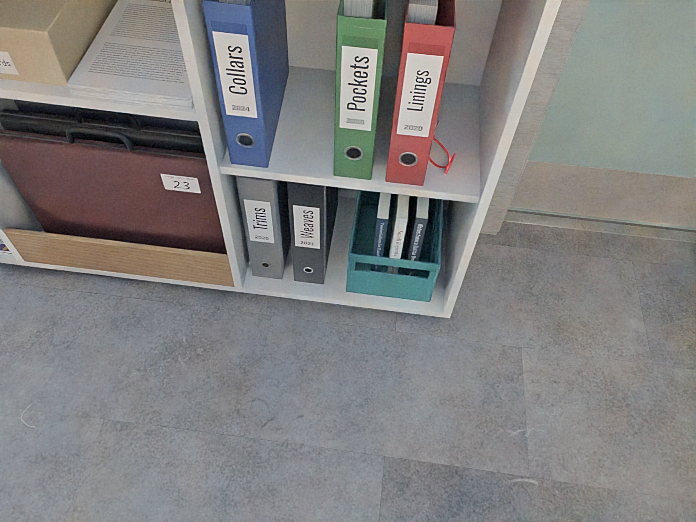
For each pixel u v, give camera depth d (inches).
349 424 51.29
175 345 55.09
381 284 53.29
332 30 46.49
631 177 59.95
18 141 46.48
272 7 39.16
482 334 56.93
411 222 53.93
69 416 50.90
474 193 41.95
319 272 53.83
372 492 48.10
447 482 48.78
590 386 54.22
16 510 46.52
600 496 48.65
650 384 54.58
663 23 46.90
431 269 50.50
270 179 44.80
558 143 57.60
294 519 46.72
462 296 59.37
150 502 47.11
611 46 48.91
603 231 64.84
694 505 48.58
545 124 55.96
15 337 55.03
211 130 39.59
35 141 46.46
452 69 47.98
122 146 46.52
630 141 56.41
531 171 60.89
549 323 57.92
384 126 45.69
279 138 44.49
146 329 55.95
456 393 53.31
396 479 48.76
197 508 46.95
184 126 49.08
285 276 55.83
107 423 50.64
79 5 39.80
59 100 39.42
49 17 37.27
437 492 48.29
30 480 47.81
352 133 39.01
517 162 55.35
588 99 53.21
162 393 52.34
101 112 46.45
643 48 48.74
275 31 41.03
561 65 46.73
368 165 41.19
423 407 52.43
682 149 56.47
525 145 53.60
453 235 53.67
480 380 54.14
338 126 38.67
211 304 57.78
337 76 35.55
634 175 59.69
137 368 53.63
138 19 43.13
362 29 32.85
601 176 60.31
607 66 50.39
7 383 52.44
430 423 51.61
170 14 43.65
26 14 37.34
